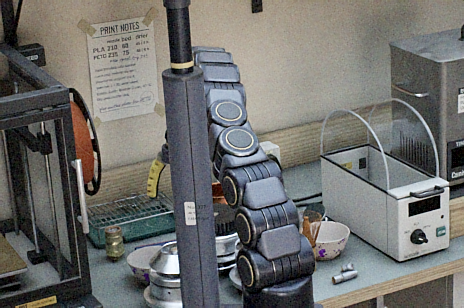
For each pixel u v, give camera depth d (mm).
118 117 2497
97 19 2416
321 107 2727
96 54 2435
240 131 1634
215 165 1649
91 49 2427
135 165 2531
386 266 2203
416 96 2271
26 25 2352
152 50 2490
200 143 1492
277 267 1568
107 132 2499
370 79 2767
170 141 1497
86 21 2407
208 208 1527
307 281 1586
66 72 2418
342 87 2738
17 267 2009
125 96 2491
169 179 2575
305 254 1586
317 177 2644
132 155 2541
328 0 2653
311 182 2618
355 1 2687
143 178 2545
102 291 2179
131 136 2527
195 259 1542
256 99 2642
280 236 1572
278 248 1570
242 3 2557
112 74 2462
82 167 2081
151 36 2480
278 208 1581
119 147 2522
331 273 2190
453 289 2259
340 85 2734
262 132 2674
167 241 2340
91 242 2388
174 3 1433
